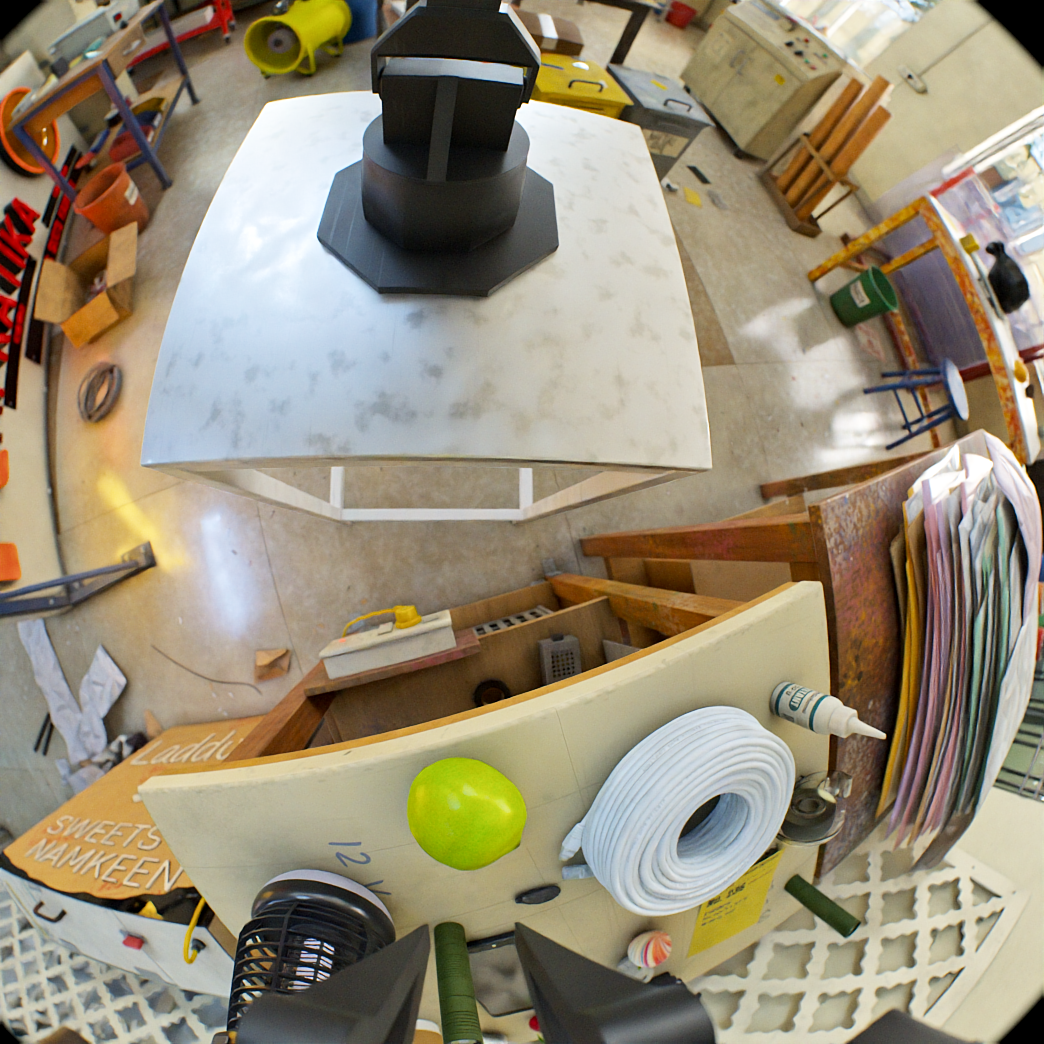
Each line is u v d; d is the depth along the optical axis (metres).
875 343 1.481
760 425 1.249
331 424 0.260
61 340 0.784
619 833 0.203
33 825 0.613
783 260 1.361
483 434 0.279
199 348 0.241
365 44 1.034
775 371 1.284
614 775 0.236
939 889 0.241
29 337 0.649
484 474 1.059
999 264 0.552
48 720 0.722
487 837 0.174
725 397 1.223
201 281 0.240
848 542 0.337
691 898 0.208
